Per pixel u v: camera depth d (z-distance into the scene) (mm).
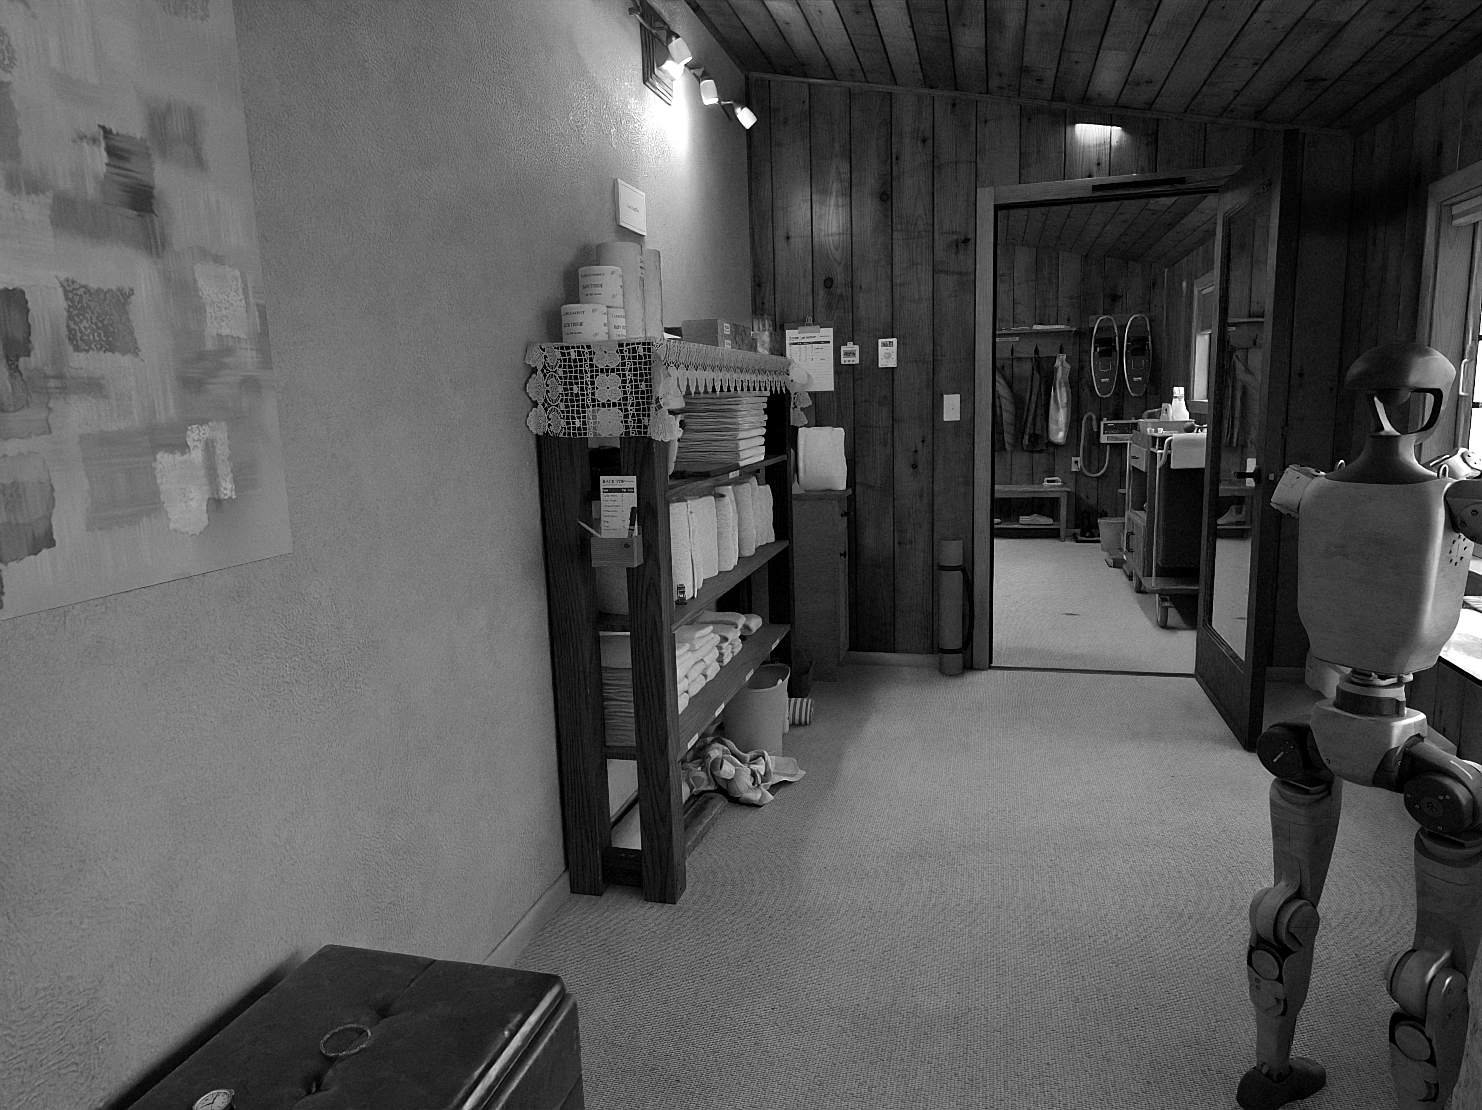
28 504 1070
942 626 4303
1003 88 3884
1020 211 6449
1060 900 2409
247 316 1380
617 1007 2044
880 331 4285
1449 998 1421
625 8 2874
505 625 2206
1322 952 2153
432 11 1892
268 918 1489
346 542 1658
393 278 1779
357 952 1487
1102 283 7859
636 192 2940
